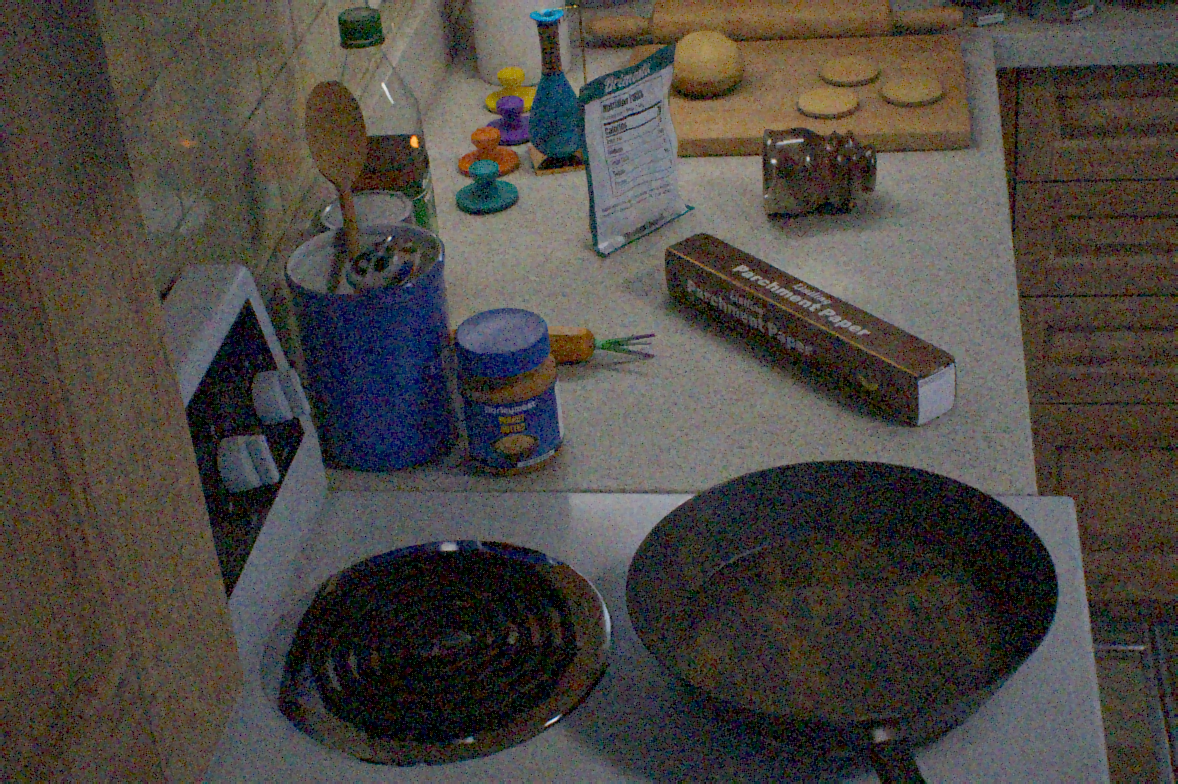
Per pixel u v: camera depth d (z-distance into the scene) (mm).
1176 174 2323
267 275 1668
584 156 1824
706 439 1584
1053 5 2239
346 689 1349
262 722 1329
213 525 1331
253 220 1651
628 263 1846
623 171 1846
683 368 1679
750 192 1950
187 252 1499
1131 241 2376
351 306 1500
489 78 2230
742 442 1577
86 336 517
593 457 1576
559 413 1562
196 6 1519
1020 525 1346
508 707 1315
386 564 1449
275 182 1709
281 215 1725
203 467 1331
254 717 1334
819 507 1425
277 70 1715
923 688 1278
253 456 1356
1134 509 2575
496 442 1542
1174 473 2540
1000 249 1810
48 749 506
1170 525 2581
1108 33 2216
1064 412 2511
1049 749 1245
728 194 1950
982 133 2020
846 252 1830
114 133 536
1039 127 2314
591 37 2327
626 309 1773
